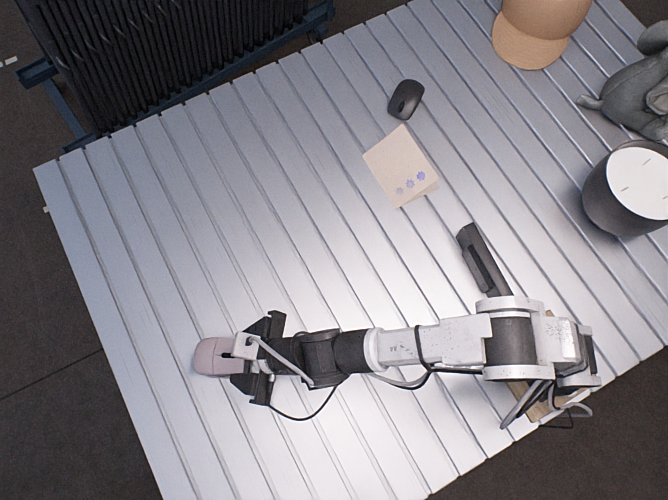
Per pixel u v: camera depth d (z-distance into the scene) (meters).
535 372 0.536
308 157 1.045
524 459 1.653
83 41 1.516
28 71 1.922
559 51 1.122
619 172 0.897
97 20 1.429
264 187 1.022
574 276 0.963
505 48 1.125
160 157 1.043
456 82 1.107
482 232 0.997
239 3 1.710
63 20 1.367
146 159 1.042
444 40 1.145
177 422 0.873
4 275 1.851
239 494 0.837
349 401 0.886
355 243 0.996
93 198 1.012
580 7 1.054
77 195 1.014
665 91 0.911
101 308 0.939
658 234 0.992
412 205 1.010
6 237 1.900
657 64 0.947
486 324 0.554
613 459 1.654
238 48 1.895
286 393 0.890
